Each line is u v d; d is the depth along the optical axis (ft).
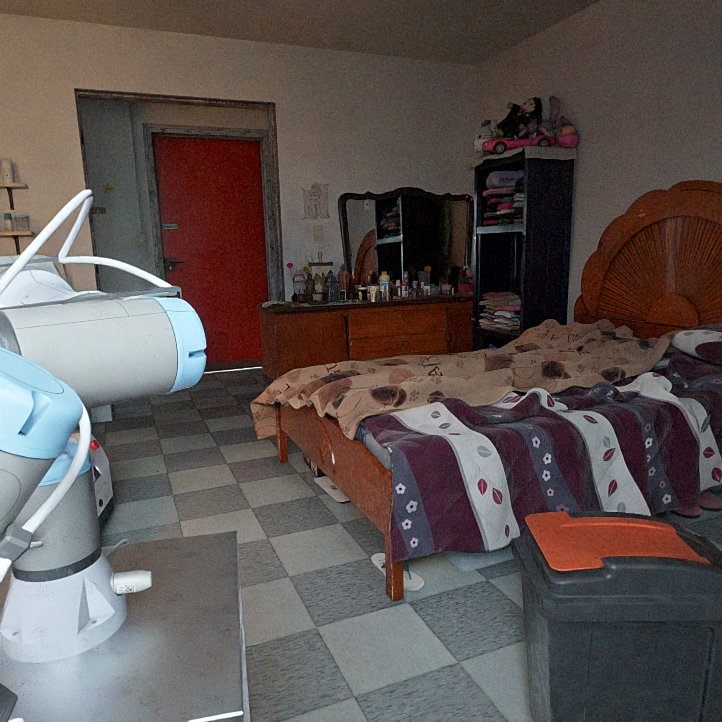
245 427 12.187
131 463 10.246
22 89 11.240
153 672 1.936
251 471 9.735
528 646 4.354
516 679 4.926
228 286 17.507
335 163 13.840
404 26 12.058
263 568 6.747
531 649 4.252
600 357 8.396
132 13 11.071
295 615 5.864
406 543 5.865
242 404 14.024
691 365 8.073
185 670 1.942
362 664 5.149
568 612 3.534
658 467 7.146
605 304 11.483
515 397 7.304
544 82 12.606
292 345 12.435
